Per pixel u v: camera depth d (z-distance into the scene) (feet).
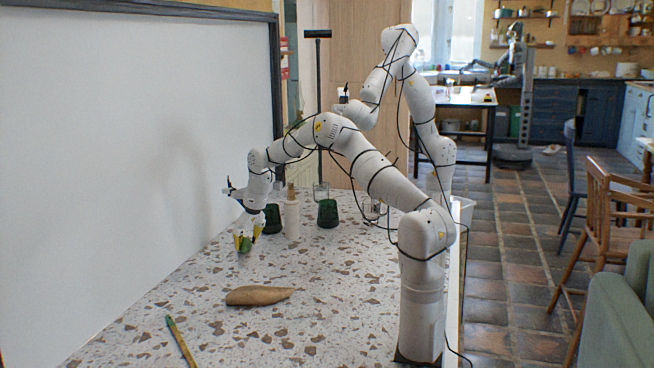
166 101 4.806
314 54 14.923
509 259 10.798
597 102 20.689
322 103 15.123
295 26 16.270
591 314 5.851
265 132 7.353
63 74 3.535
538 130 21.604
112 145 4.086
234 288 4.756
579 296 9.251
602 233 6.825
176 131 5.009
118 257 4.246
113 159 4.109
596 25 21.532
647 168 10.885
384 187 3.628
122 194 4.248
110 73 4.011
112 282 4.190
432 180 5.736
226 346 3.866
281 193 7.618
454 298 4.557
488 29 22.749
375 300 4.516
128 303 4.419
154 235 4.745
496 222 12.949
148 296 4.624
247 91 6.637
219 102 5.876
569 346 7.144
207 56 5.531
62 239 3.619
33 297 3.396
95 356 3.759
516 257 10.891
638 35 21.223
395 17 13.900
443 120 23.149
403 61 4.978
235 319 4.234
